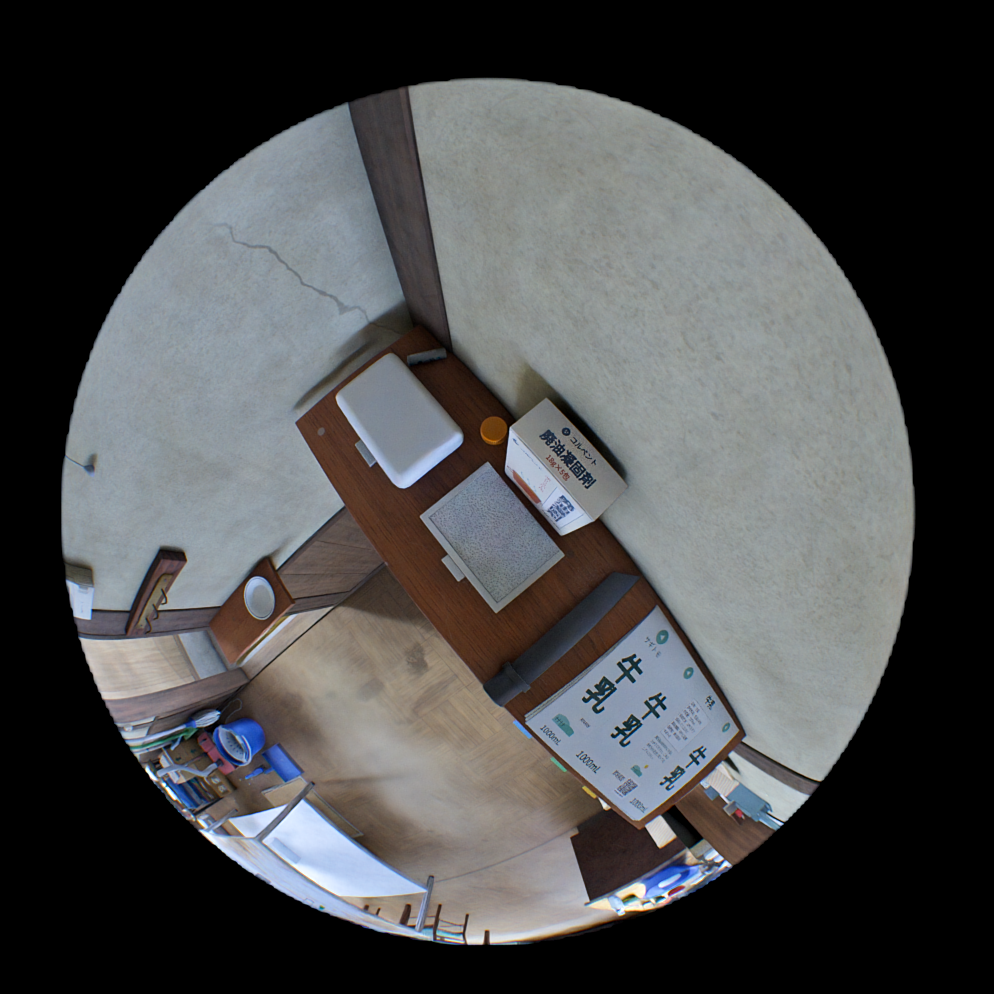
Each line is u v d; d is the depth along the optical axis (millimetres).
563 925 1188
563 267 169
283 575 933
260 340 314
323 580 1269
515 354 311
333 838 1320
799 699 186
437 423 394
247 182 114
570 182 107
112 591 302
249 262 213
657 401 191
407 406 398
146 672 958
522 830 1552
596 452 286
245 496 526
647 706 381
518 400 390
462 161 136
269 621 732
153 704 785
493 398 444
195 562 519
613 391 225
